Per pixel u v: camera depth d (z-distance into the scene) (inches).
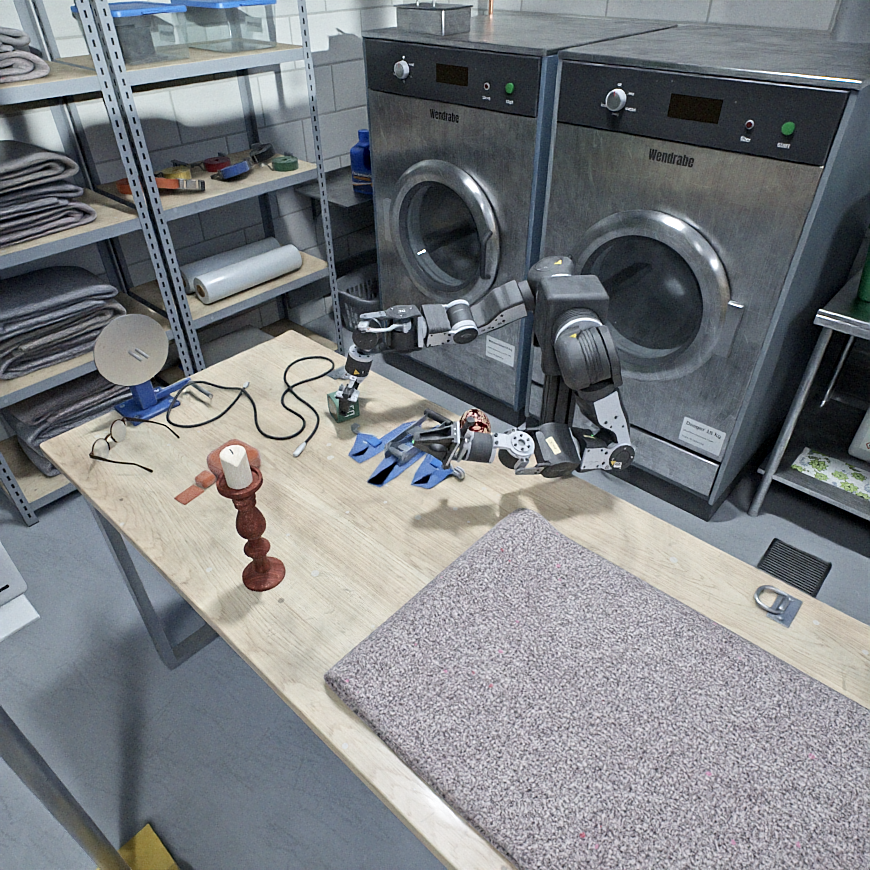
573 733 35.24
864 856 30.40
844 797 32.48
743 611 42.38
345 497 51.43
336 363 67.70
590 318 46.81
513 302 54.62
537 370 104.72
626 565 45.58
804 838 31.03
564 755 34.29
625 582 43.40
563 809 32.17
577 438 49.34
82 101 96.77
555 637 40.07
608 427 48.13
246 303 109.99
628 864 30.24
